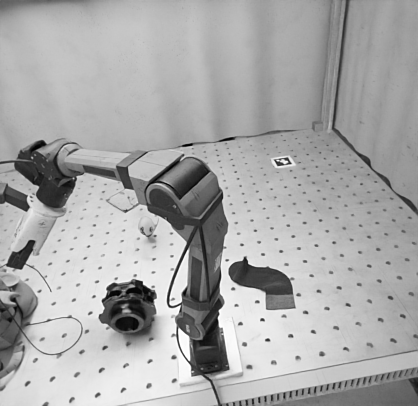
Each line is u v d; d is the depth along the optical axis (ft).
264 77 4.625
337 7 4.046
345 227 3.254
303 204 3.603
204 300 1.854
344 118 4.687
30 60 4.095
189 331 2.022
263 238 3.233
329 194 3.705
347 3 4.103
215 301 2.054
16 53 4.048
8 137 4.604
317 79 4.672
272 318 2.522
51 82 4.241
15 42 3.979
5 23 3.859
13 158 4.808
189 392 2.152
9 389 2.269
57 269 3.148
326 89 4.647
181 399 2.126
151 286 2.888
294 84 4.705
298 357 2.288
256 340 2.391
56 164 1.820
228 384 2.165
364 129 4.170
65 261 3.226
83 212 3.854
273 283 2.760
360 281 2.723
